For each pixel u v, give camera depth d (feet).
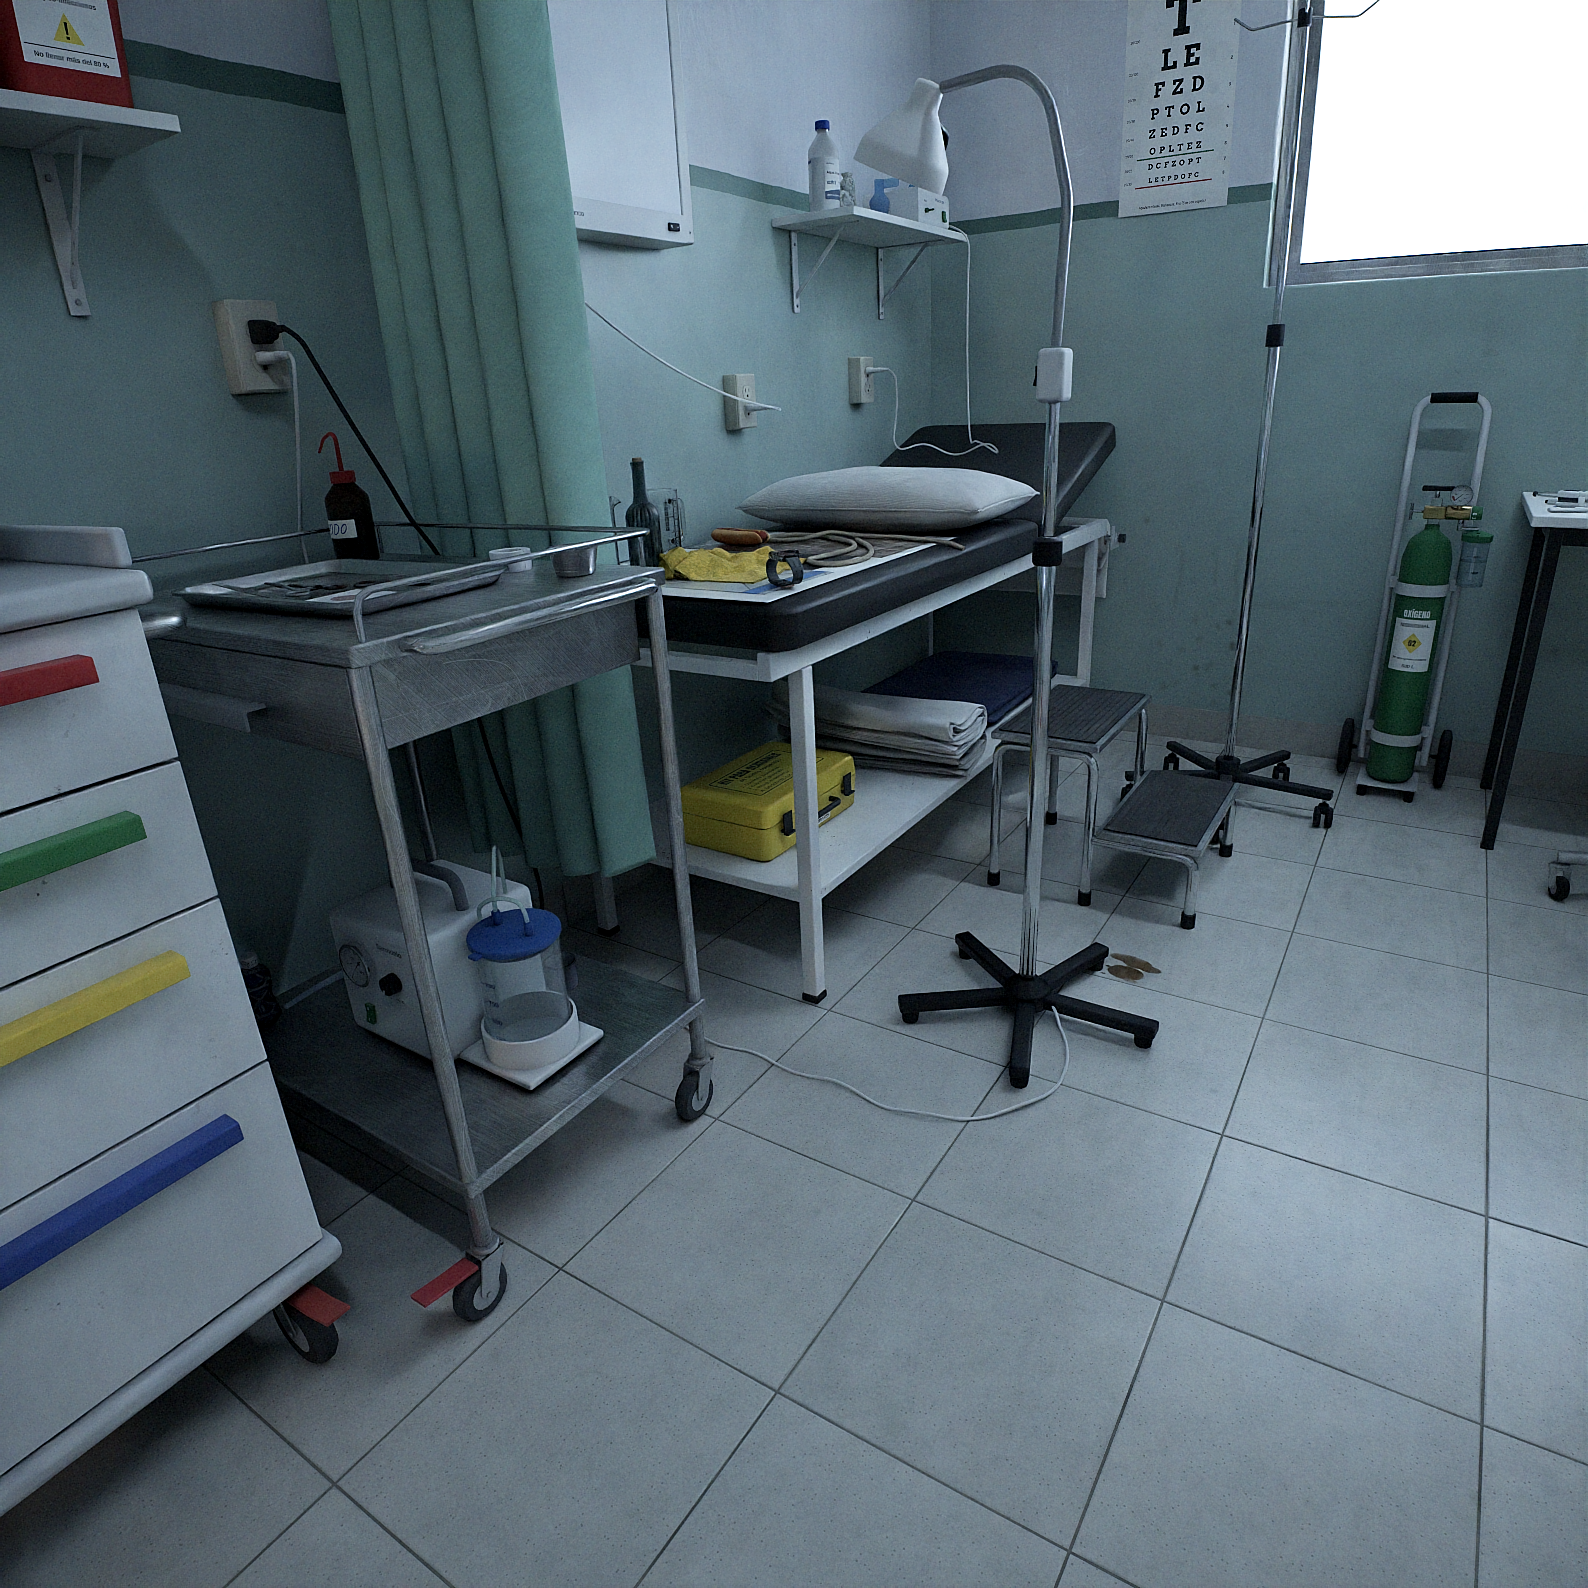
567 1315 3.923
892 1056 5.397
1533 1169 4.349
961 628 10.855
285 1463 3.370
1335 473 8.428
